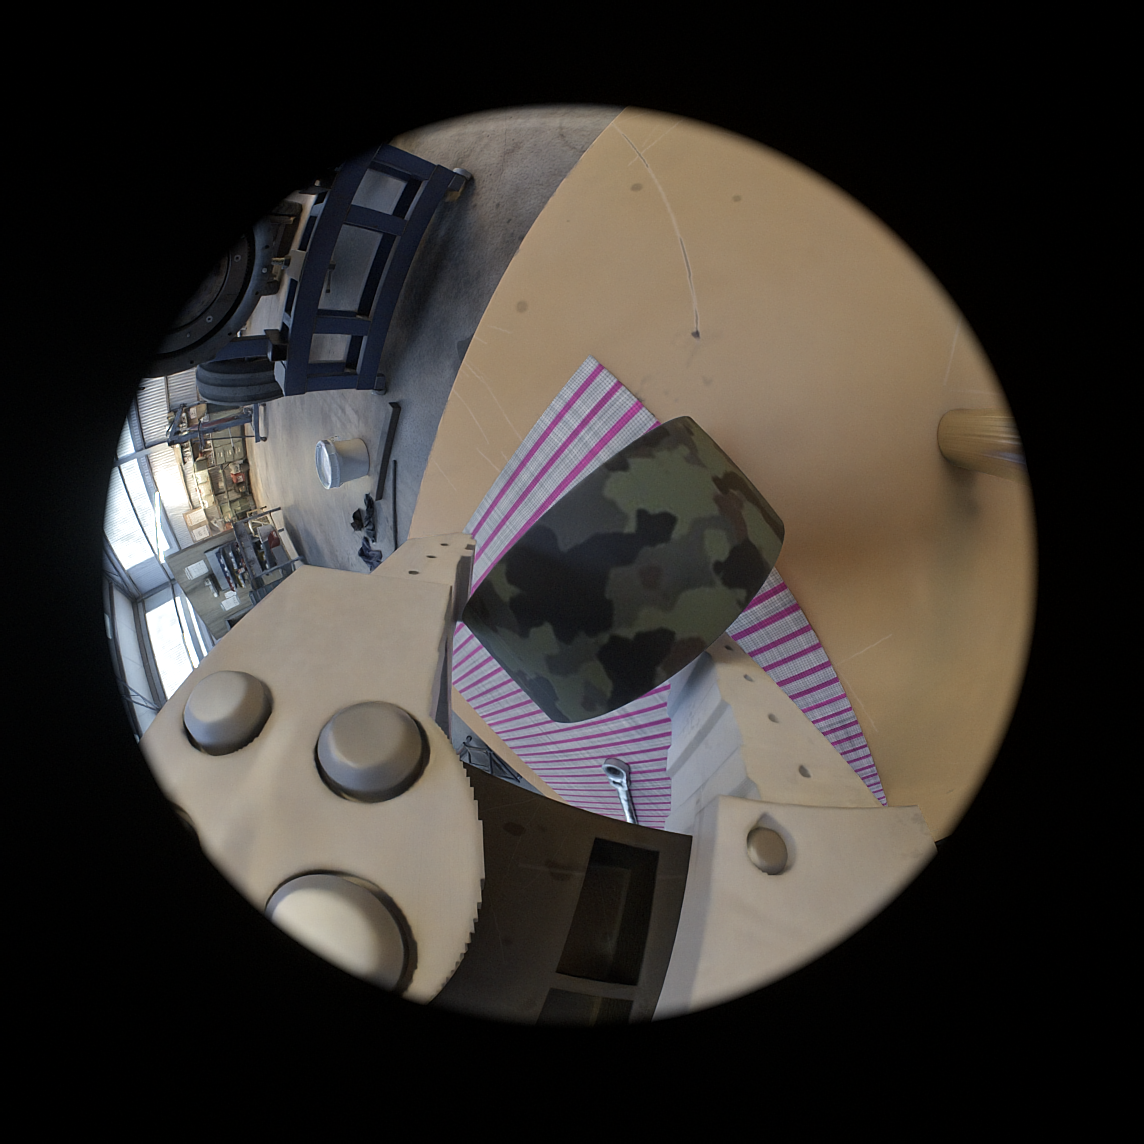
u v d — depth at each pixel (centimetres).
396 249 73.4
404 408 128.5
